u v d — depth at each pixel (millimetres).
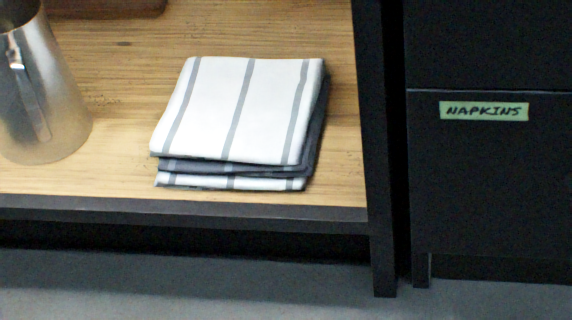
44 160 1084
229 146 1021
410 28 801
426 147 890
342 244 1085
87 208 1034
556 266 1065
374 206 962
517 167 890
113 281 1116
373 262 1021
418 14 790
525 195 913
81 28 1268
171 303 1084
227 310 1069
